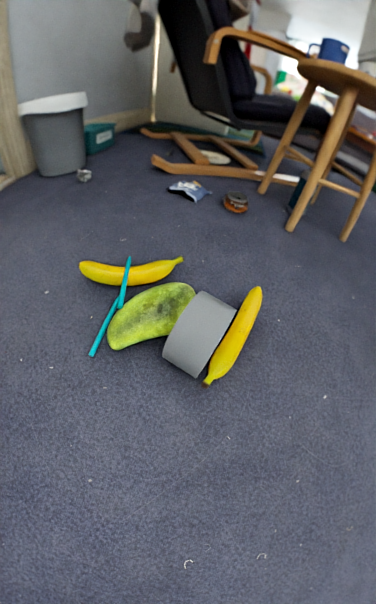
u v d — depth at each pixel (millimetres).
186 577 117
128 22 481
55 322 304
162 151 881
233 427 241
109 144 895
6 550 96
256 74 2315
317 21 1083
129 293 354
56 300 329
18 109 432
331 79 266
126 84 991
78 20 401
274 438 232
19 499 147
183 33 477
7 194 562
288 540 144
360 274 474
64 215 484
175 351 226
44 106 423
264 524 161
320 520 156
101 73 750
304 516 163
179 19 417
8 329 283
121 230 458
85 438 213
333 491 180
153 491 186
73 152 618
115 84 901
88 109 829
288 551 133
